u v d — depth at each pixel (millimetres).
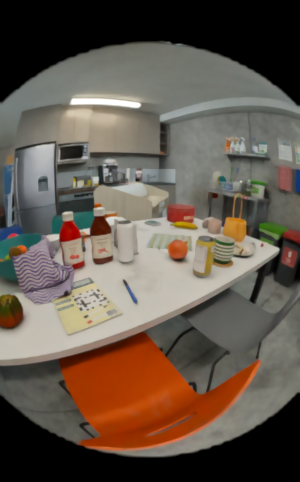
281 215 1951
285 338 1020
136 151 3219
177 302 483
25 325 356
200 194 3180
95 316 418
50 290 491
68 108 2109
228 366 927
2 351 252
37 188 2278
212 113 2308
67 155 2485
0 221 3958
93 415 351
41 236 649
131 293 505
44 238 609
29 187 2198
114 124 2777
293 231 1673
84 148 2587
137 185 2379
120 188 1869
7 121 1613
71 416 553
